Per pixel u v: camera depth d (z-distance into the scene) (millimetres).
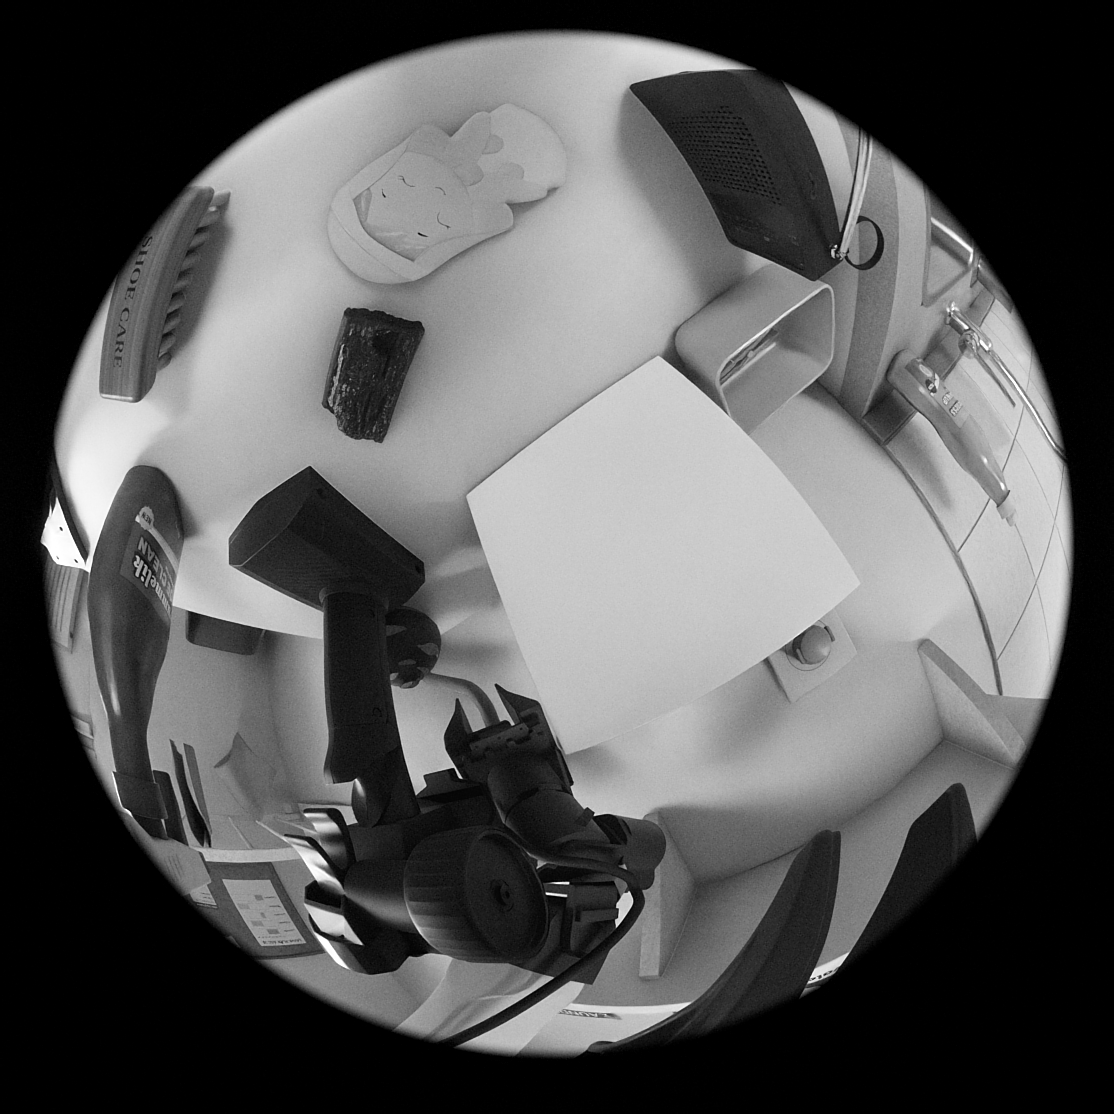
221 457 109
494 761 229
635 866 155
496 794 201
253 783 495
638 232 110
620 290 139
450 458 195
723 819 230
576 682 151
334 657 161
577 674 152
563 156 64
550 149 59
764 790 222
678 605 140
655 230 110
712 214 102
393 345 111
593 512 173
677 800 262
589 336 160
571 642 158
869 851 85
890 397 228
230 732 625
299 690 716
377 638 195
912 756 138
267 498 144
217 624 747
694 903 170
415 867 65
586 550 169
